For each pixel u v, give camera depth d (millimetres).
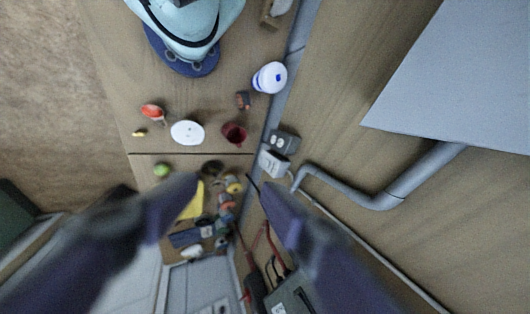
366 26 221
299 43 441
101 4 255
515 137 76
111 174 1199
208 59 333
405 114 116
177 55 298
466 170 143
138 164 455
